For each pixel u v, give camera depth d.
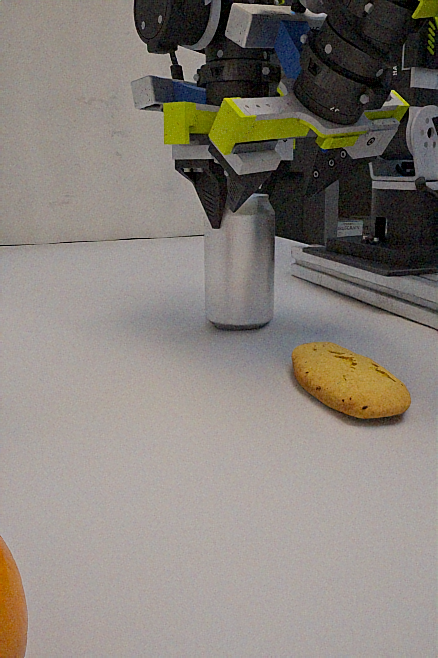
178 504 0.305
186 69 1.272
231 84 0.556
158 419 0.404
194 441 0.372
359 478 0.327
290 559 0.262
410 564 0.257
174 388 0.458
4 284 0.846
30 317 0.668
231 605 0.235
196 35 0.533
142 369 0.500
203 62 1.281
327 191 1.643
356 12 0.410
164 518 0.293
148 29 0.530
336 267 0.768
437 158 0.702
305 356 0.464
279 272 0.912
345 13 0.427
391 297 0.669
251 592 0.242
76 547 0.271
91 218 1.271
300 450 0.360
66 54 1.191
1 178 1.209
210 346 0.559
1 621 0.162
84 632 0.222
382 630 0.221
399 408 0.386
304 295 0.760
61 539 0.277
